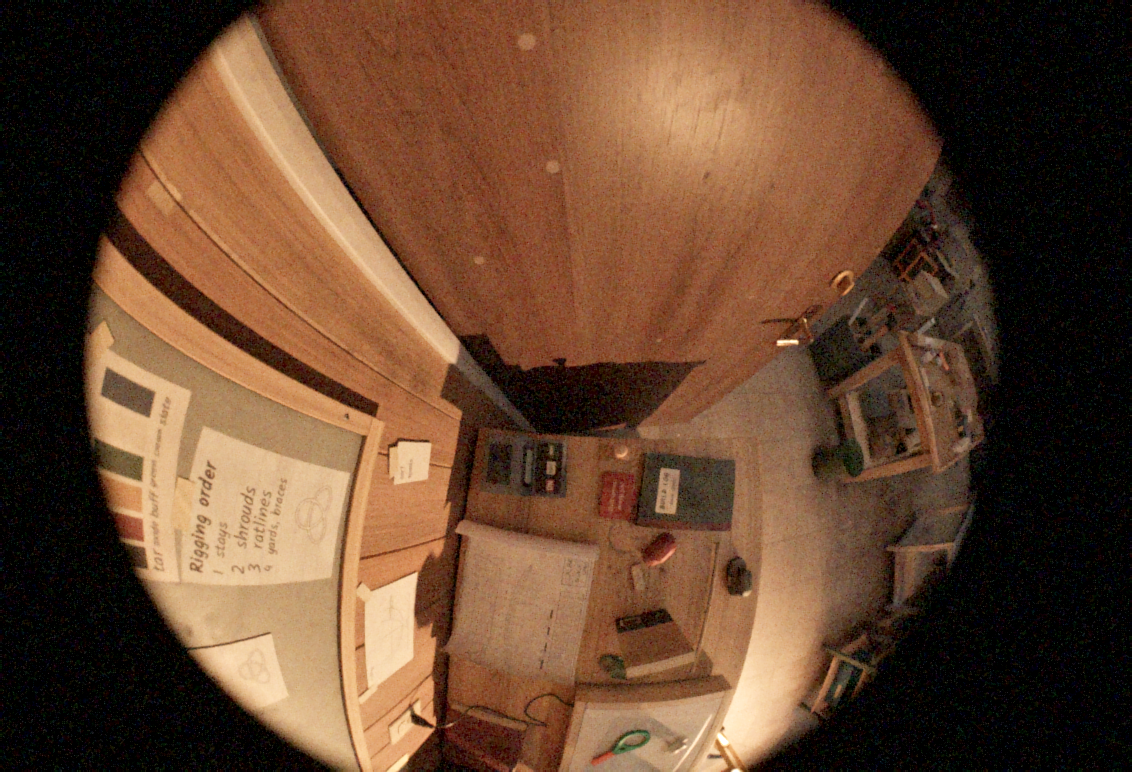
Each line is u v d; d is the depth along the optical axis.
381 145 0.177
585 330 0.492
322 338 0.213
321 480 0.191
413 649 0.261
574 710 0.215
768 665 0.487
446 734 0.184
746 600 0.309
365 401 0.277
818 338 1.232
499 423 0.780
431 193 0.238
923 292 0.719
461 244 0.308
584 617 0.367
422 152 0.194
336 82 0.106
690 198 0.235
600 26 0.095
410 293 0.339
